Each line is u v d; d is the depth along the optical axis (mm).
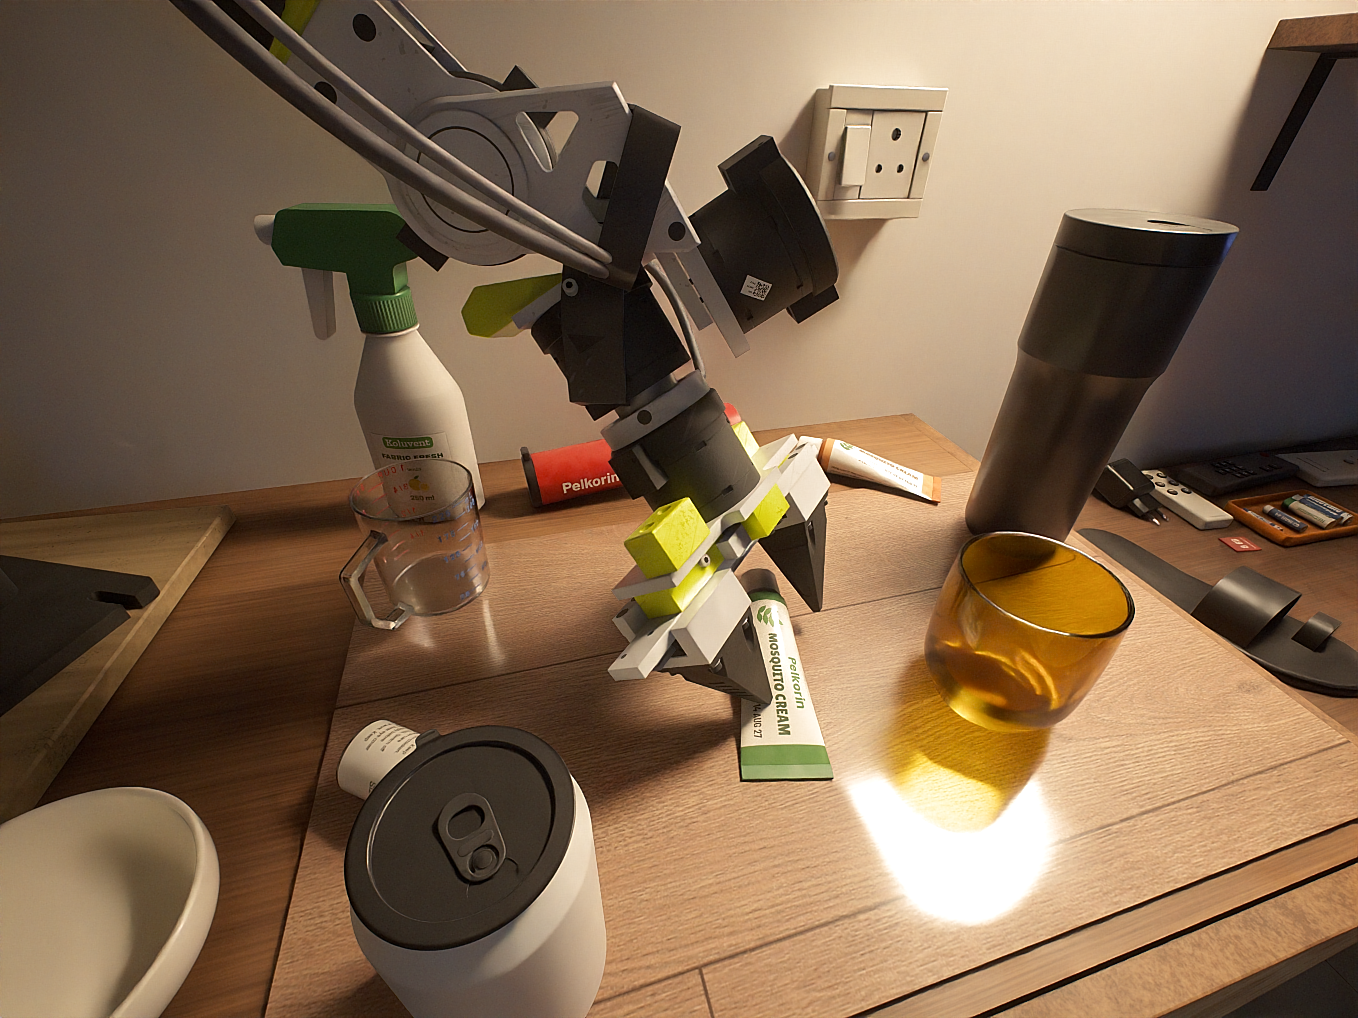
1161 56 490
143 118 343
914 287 548
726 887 244
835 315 542
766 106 429
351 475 500
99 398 416
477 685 325
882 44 428
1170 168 553
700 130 426
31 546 393
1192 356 708
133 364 411
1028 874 251
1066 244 329
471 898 144
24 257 363
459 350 466
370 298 356
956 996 218
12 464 425
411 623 361
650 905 238
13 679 293
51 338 389
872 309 549
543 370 495
